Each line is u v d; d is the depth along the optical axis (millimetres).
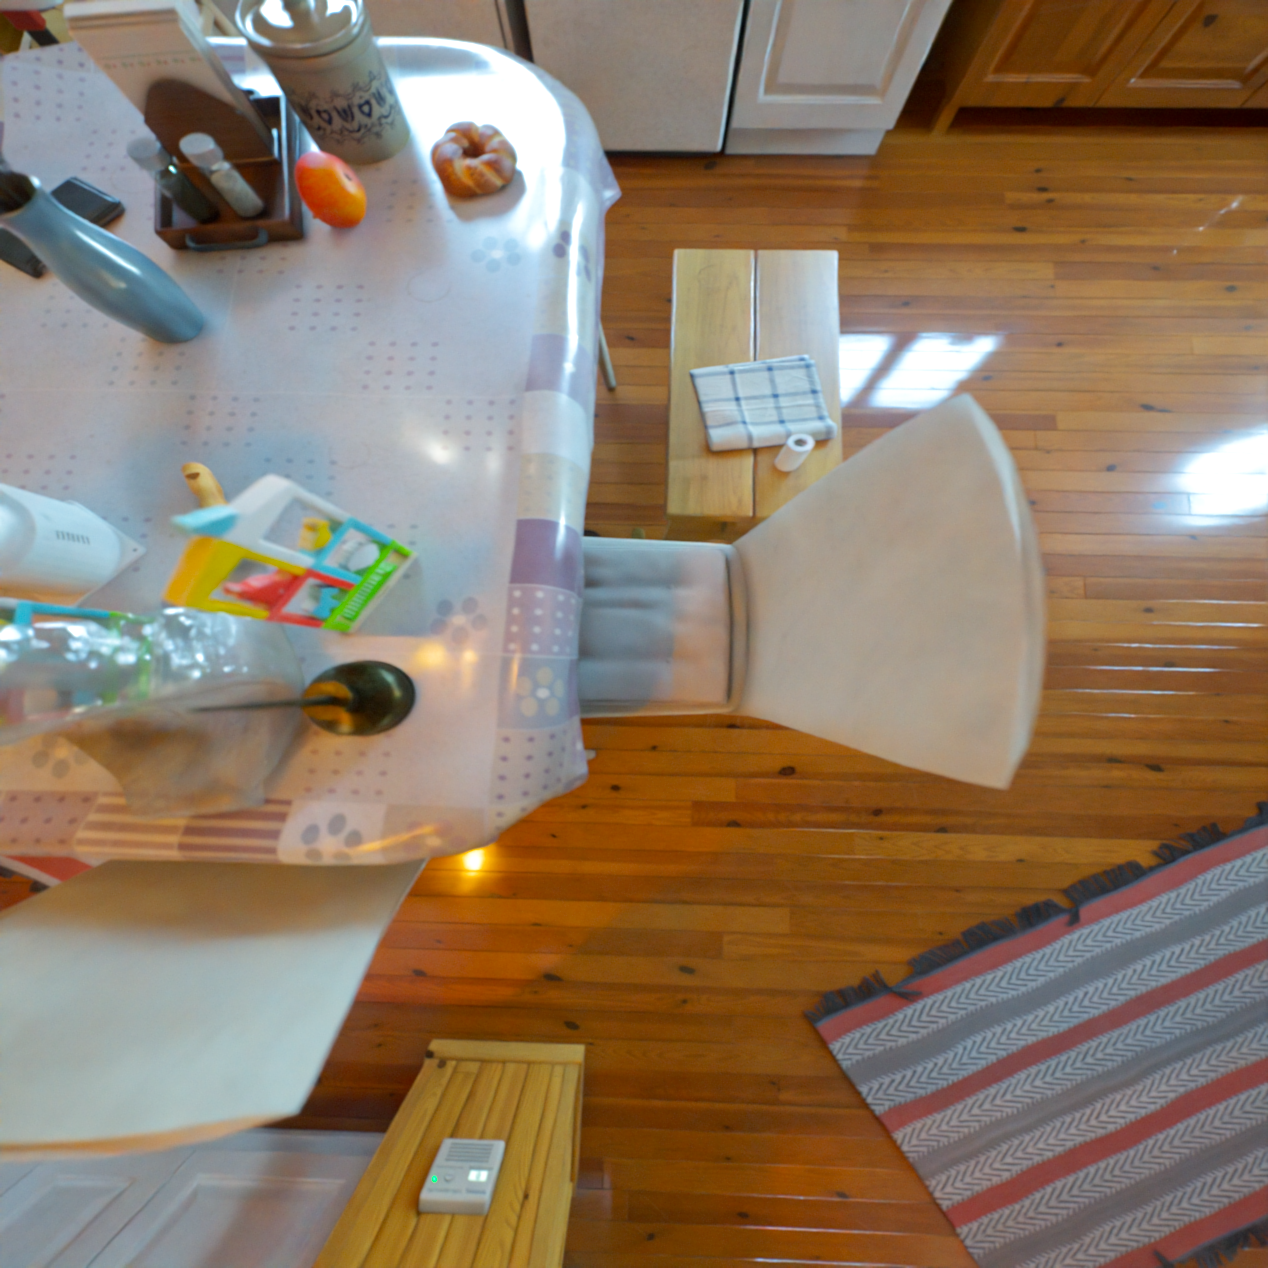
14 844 455
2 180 386
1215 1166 1044
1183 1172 1044
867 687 487
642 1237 1043
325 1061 1103
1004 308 1375
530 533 497
